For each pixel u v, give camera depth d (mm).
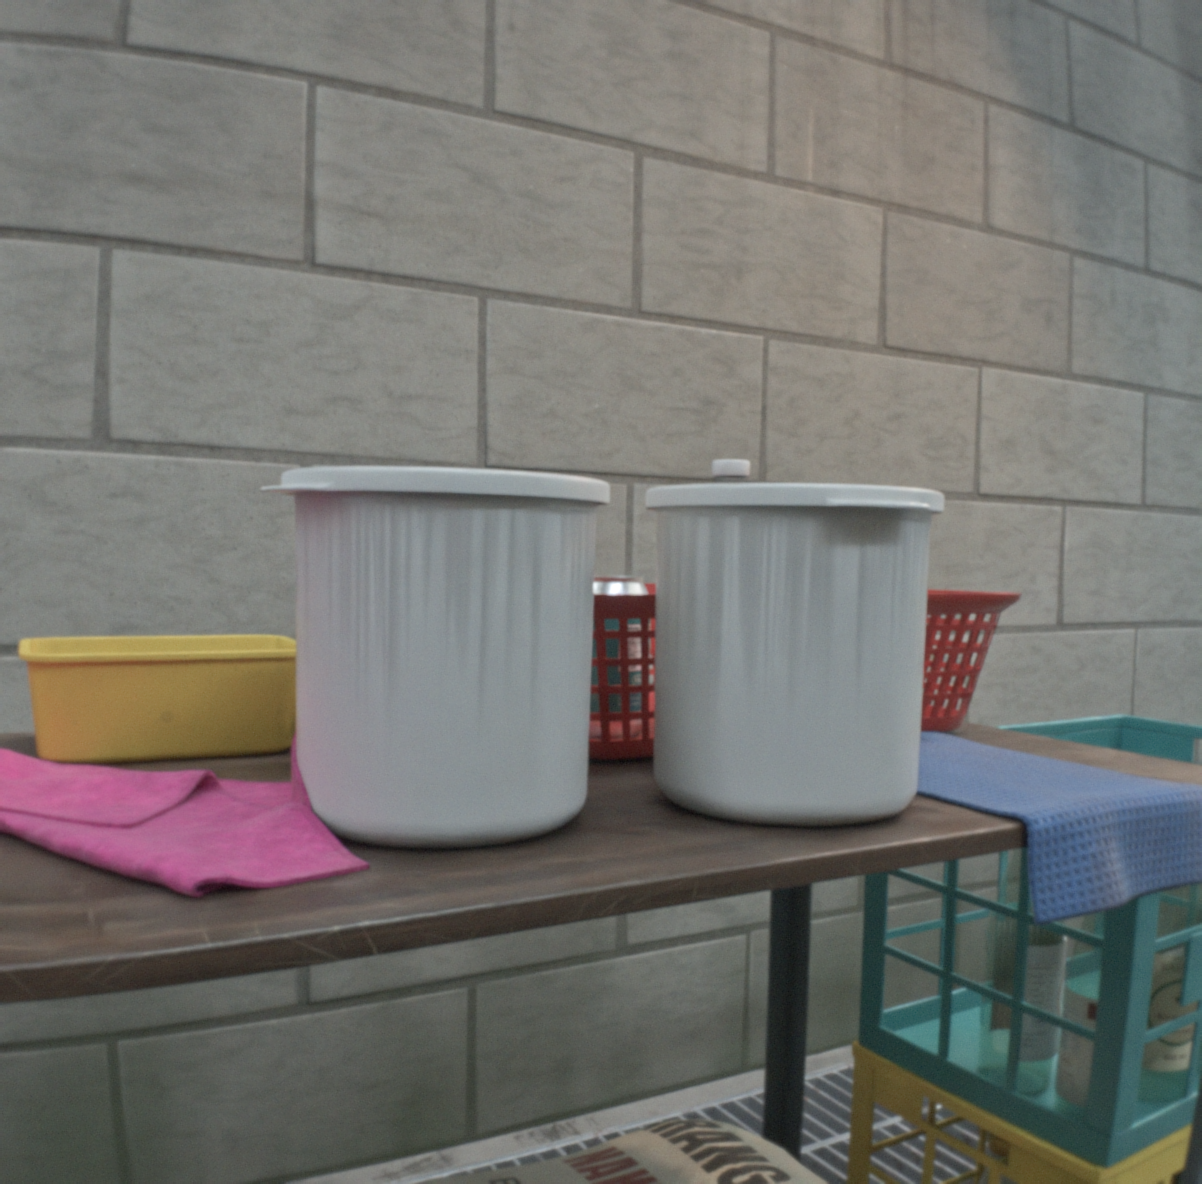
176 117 1239
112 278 1220
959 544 1883
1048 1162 907
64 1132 1227
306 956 404
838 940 1791
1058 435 1989
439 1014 1461
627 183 1532
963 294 1855
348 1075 1404
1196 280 2179
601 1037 1585
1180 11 2143
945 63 1811
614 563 1554
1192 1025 953
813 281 1699
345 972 1394
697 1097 1633
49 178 1177
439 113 1393
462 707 502
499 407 1454
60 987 362
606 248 1521
